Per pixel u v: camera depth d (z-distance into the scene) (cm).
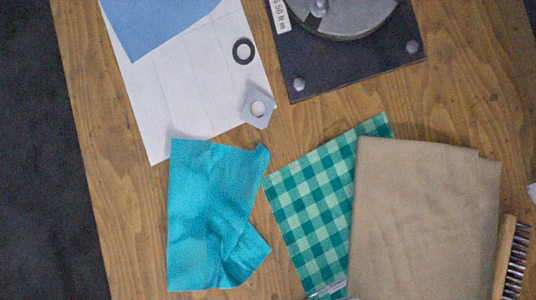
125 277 84.4
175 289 83.3
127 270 84.5
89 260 170.2
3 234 171.4
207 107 86.7
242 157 85.5
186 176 85.0
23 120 174.8
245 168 85.0
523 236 84.0
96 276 169.7
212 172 85.6
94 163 86.2
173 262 83.6
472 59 86.8
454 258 83.3
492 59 86.7
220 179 85.5
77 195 172.2
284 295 83.7
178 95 87.0
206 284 83.7
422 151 84.5
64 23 88.4
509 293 83.2
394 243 83.6
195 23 88.1
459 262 83.3
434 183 84.5
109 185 85.8
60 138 174.0
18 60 176.7
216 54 87.5
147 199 85.5
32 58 176.7
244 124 86.4
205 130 86.3
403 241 83.6
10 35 177.6
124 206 85.4
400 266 83.2
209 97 86.8
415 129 85.8
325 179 85.2
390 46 86.0
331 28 76.5
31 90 175.7
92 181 85.9
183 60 87.5
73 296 169.2
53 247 170.8
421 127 85.9
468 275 82.9
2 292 169.7
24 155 173.7
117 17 88.2
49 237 171.1
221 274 81.4
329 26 76.6
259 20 88.0
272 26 86.6
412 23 86.3
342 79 85.6
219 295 83.9
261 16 88.0
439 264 83.2
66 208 171.9
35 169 173.2
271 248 84.4
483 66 86.6
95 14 88.5
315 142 85.9
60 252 170.6
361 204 83.7
